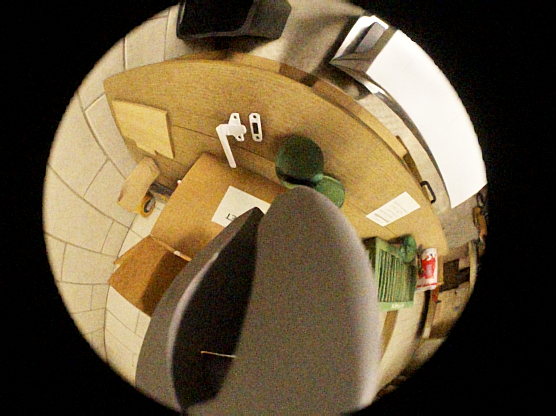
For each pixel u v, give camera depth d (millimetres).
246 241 53
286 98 140
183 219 209
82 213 209
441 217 832
